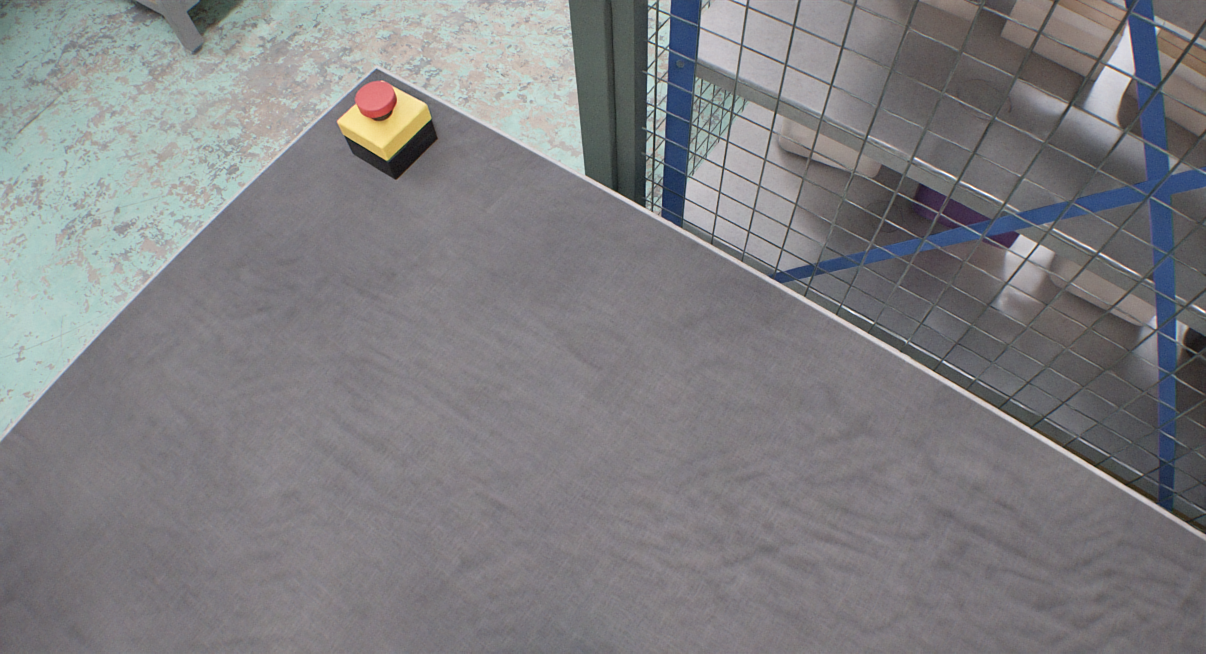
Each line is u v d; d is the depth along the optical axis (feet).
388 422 2.135
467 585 1.914
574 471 2.046
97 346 2.296
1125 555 1.846
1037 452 1.998
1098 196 2.166
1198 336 3.236
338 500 2.033
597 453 2.067
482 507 2.010
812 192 3.874
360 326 2.285
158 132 6.549
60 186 6.326
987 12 2.918
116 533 2.003
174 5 6.484
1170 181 1.958
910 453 2.021
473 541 1.968
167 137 6.510
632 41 2.664
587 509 1.996
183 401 2.192
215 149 6.398
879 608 1.835
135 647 1.851
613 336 2.232
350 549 1.968
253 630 1.872
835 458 2.027
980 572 1.858
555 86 6.516
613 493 2.013
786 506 1.973
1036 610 1.801
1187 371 3.299
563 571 1.922
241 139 6.433
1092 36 2.585
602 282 2.319
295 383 2.205
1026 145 2.581
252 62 6.901
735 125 4.105
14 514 2.034
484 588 1.909
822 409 2.095
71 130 6.657
